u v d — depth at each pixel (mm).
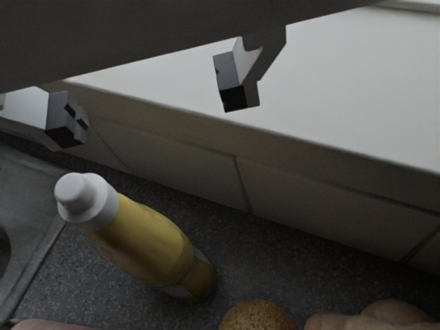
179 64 282
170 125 292
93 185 208
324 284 363
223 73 140
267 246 389
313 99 247
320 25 275
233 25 100
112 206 213
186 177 381
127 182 455
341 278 362
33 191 472
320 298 358
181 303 379
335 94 245
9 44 96
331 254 374
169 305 380
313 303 357
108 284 402
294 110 245
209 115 256
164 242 254
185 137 301
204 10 95
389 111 233
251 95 142
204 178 362
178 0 91
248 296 370
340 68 254
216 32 102
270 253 385
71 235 436
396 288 350
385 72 246
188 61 282
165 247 255
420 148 218
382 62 250
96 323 385
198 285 333
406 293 346
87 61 104
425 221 259
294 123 241
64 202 194
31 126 140
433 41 250
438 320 332
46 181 475
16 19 90
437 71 239
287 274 373
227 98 142
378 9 271
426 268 339
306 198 306
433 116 226
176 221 420
